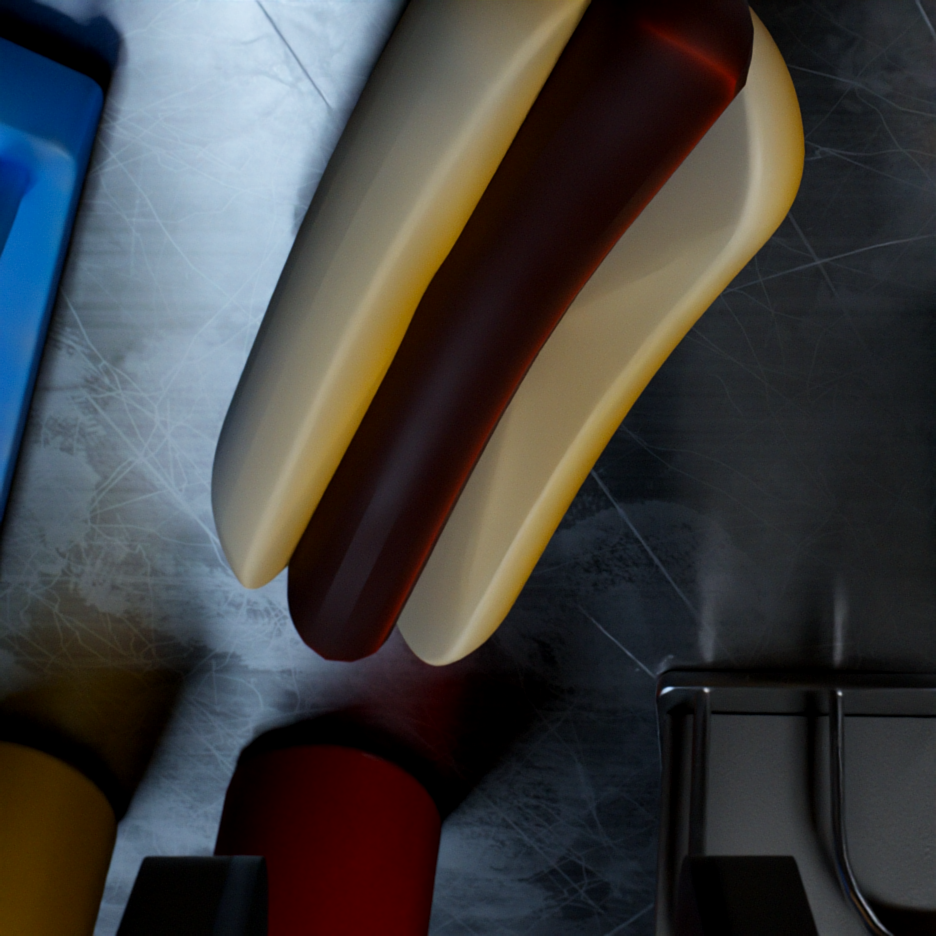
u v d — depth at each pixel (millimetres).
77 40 282
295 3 276
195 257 314
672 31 215
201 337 328
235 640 393
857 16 274
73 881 415
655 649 391
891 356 325
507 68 221
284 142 295
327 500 294
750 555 367
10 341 302
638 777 427
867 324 320
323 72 285
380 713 411
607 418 275
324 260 262
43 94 277
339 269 259
